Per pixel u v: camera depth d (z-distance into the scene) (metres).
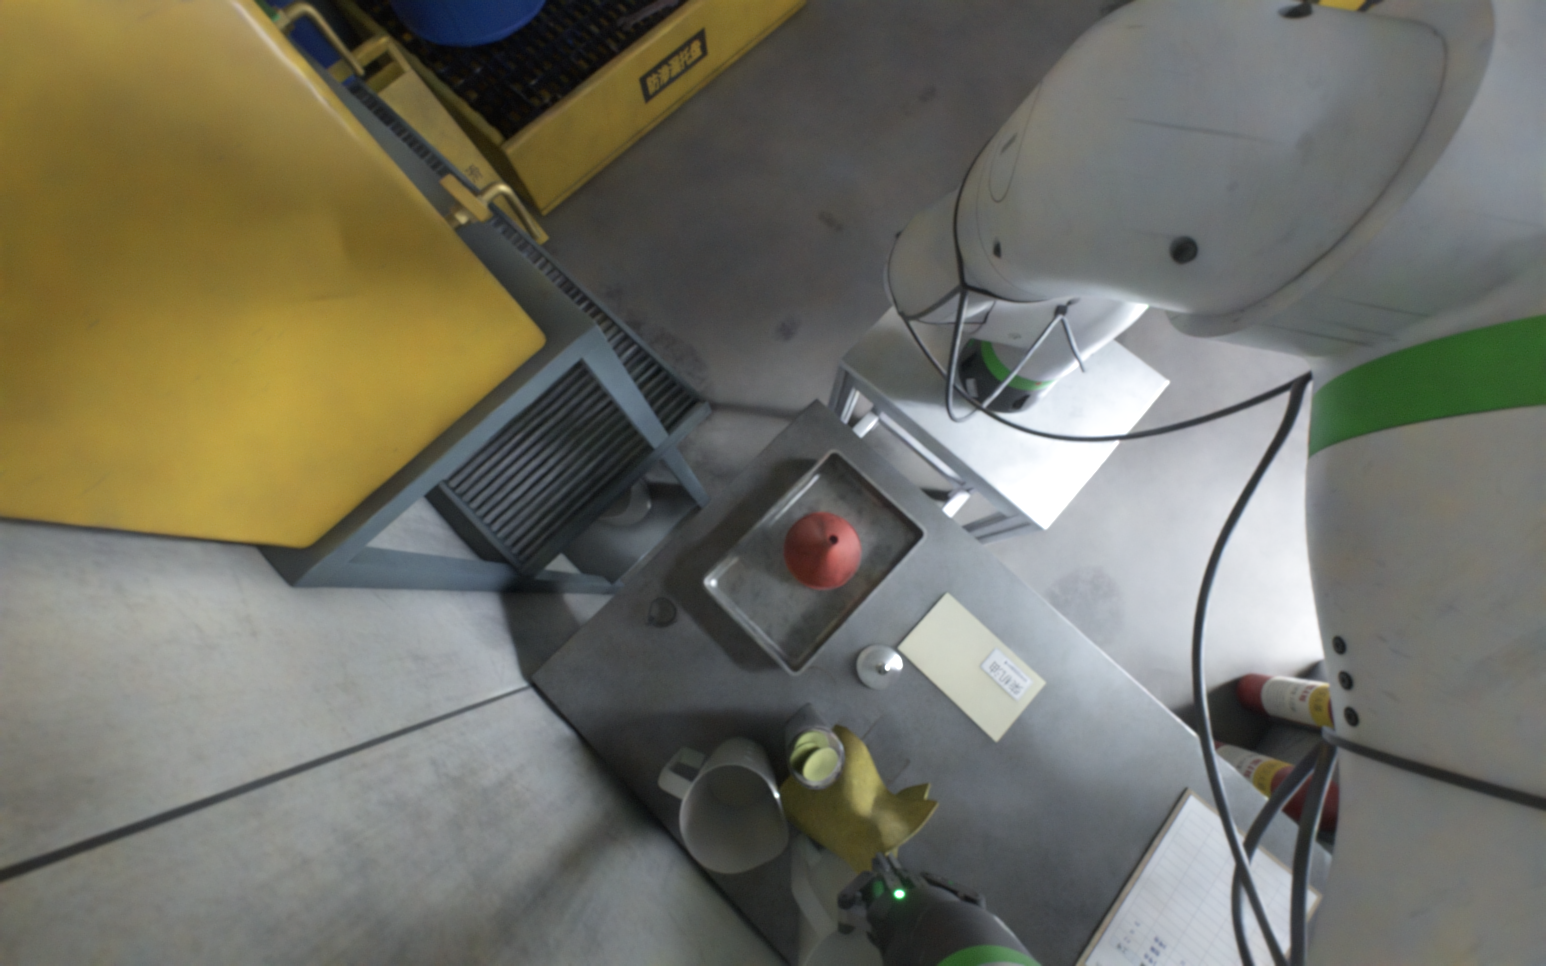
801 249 1.766
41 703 0.281
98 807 0.265
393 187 0.333
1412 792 0.173
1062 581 1.549
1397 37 0.153
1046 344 0.572
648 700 0.698
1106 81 0.160
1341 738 0.198
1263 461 0.259
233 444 0.375
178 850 0.276
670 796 0.675
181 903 0.260
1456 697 0.165
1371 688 0.187
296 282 0.330
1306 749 1.347
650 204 1.797
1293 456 1.631
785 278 1.744
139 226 0.260
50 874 0.234
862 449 0.770
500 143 1.538
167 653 0.355
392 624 0.577
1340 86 0.153
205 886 0.273
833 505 0.751
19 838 0.236
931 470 1.614
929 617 0.720
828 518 0.722
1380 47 0.152
